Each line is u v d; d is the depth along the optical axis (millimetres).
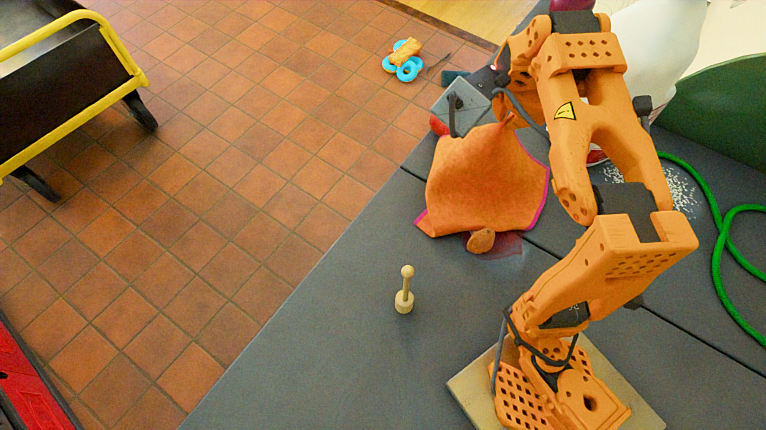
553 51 276
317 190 1623
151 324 1361
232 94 1876
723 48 531
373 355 446
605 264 232
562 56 271
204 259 1476
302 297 478
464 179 498
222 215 1565
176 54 2006
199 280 1437
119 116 1808
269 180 1645
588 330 460
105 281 1434
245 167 1676
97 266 1461
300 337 455
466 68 1966
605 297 282
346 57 2000
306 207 1584
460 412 419
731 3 603
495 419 402
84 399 1249
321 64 1976
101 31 1355
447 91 331
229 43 2047
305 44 2046
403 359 444
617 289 270
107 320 1367
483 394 413
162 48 2026
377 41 2059
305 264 1468
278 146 1730
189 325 1360
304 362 442
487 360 429
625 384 418
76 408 1237
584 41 278
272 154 1709
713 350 450
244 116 1811
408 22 2133
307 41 2057
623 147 263
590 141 281
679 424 415
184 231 1531
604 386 353
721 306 475
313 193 1616
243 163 1685
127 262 1469
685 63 429
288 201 1597
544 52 283
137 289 1420
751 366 443
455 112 331
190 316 1375
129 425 1215
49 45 1652
